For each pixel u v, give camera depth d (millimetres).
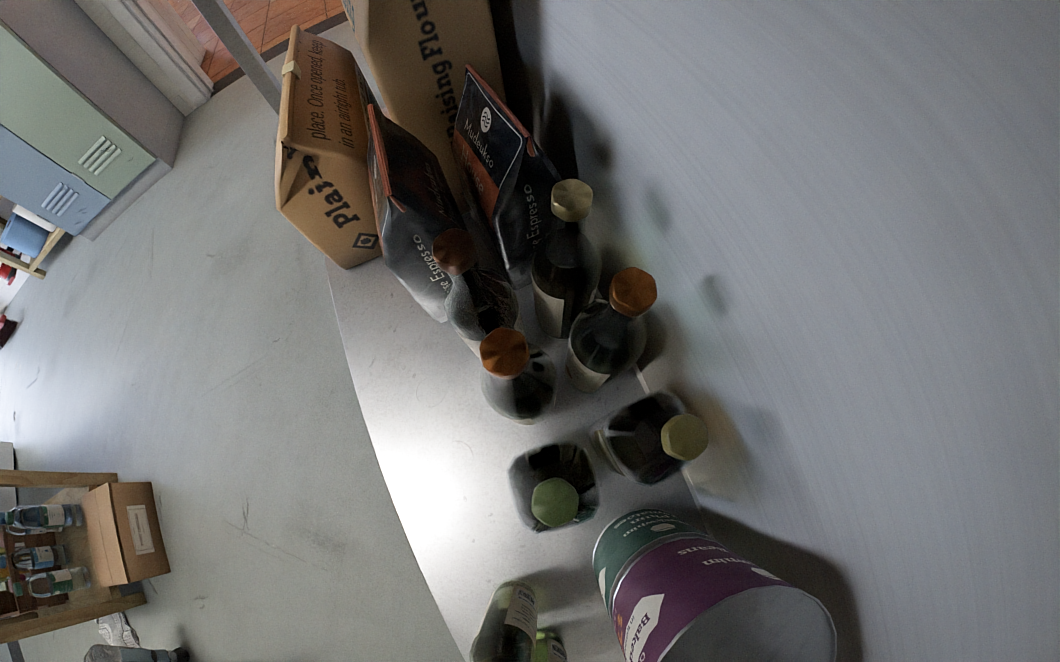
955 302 85
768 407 245
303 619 543
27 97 331
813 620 175
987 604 73
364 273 595
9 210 643
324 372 662
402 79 328
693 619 187
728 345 272
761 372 240
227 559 575
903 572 133
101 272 818
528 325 554
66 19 332
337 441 627
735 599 186
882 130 88
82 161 609
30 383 747
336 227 488
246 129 888
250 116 906
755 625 179
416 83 341
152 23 614
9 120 324
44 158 496
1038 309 52
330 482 609
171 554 578
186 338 709
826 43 88
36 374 753
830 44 87
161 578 562
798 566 255
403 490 504
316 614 546
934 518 111
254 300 716
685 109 193
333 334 680
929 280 94
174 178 878
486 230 484
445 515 493
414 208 303
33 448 674
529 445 511
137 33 583
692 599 207
